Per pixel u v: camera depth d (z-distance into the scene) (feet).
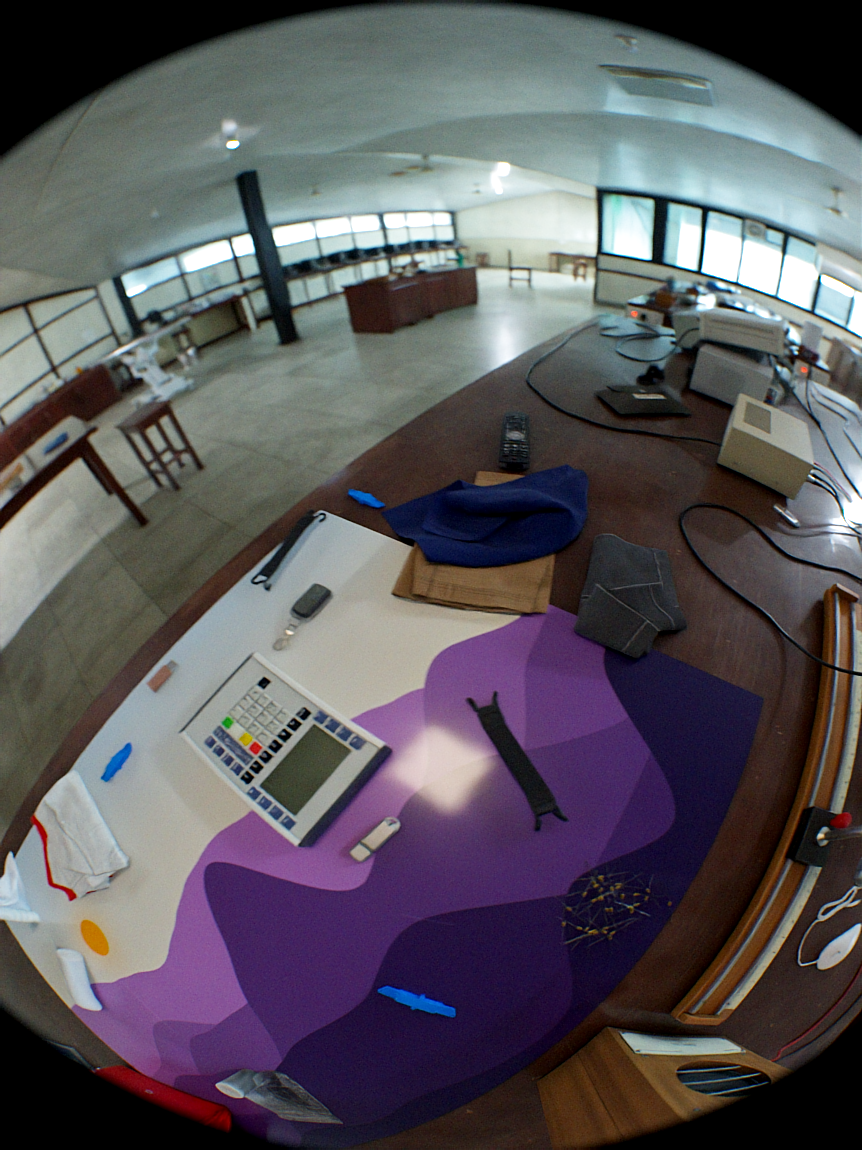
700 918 0.679
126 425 5.849
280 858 0.944
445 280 13.428
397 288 11.821
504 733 1.139
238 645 1.466
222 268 15.555
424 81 2.308
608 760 1.089
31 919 0.460
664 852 0.862
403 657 1.390
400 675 1.346
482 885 0.878
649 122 3.110
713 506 1.772
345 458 7.317
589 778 1.060
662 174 6.742
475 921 0.801
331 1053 0.412
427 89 2.775
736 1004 0.331
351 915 0.824
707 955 0.569
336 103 3.046
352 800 1.075
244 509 6.642
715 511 1.748
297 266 18.955
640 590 1.404
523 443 2.073
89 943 0.536
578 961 0.665
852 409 2.849
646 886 0.800
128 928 0.660
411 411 8.351
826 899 0.534
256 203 8.282
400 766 1.142
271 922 0.789
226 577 1.718
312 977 0.657
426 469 2.089
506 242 26.928
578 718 1.191
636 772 1.049
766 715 1.085
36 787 1.001
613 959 0.647
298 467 7.305
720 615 1.375
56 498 8.677
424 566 1.550
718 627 1.342
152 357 10.977
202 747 1.117
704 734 1.087
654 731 1.125
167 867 0.878
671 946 0.636
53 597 5.799
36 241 3.129
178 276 13.717
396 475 2.077
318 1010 0.560
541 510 1.686
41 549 7.006
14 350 8.417
